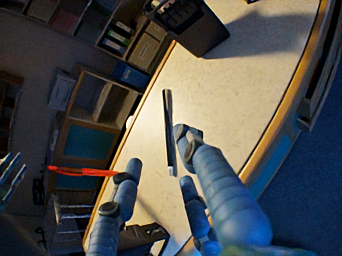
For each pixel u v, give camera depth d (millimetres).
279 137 188
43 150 2035
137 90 2227
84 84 2035
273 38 193
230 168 70
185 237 220
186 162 94
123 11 1844
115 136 2165
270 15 198
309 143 957
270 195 1059
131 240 193
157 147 289
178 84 287
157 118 303
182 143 123
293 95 169
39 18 1120
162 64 326
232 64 228
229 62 231
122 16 1873
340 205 730
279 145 668
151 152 296
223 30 219
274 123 179
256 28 211
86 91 2095
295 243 852
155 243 251
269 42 196
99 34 1584
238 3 237
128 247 179
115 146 2327
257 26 210
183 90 277
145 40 1927
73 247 2258
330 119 882
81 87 2027
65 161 1855
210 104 240
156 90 321
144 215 279
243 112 206
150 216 270
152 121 310
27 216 2175
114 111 2392
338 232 685
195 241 116
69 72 1724
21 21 1184
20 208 2056
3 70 1287
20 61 1389
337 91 864
